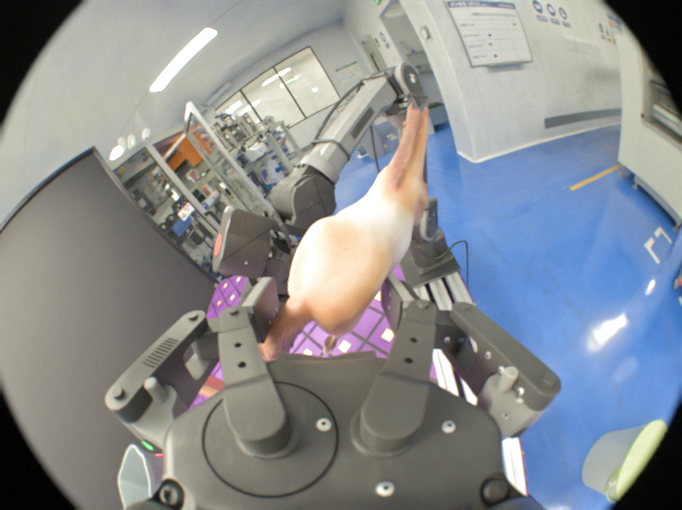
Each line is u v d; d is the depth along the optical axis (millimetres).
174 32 764
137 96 1267
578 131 1304
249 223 199
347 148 244
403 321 66
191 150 1268
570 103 1083
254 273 217
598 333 494
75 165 313
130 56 582
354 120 237
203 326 72
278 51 3183
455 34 967
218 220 1129
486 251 1232
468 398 270
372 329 492
